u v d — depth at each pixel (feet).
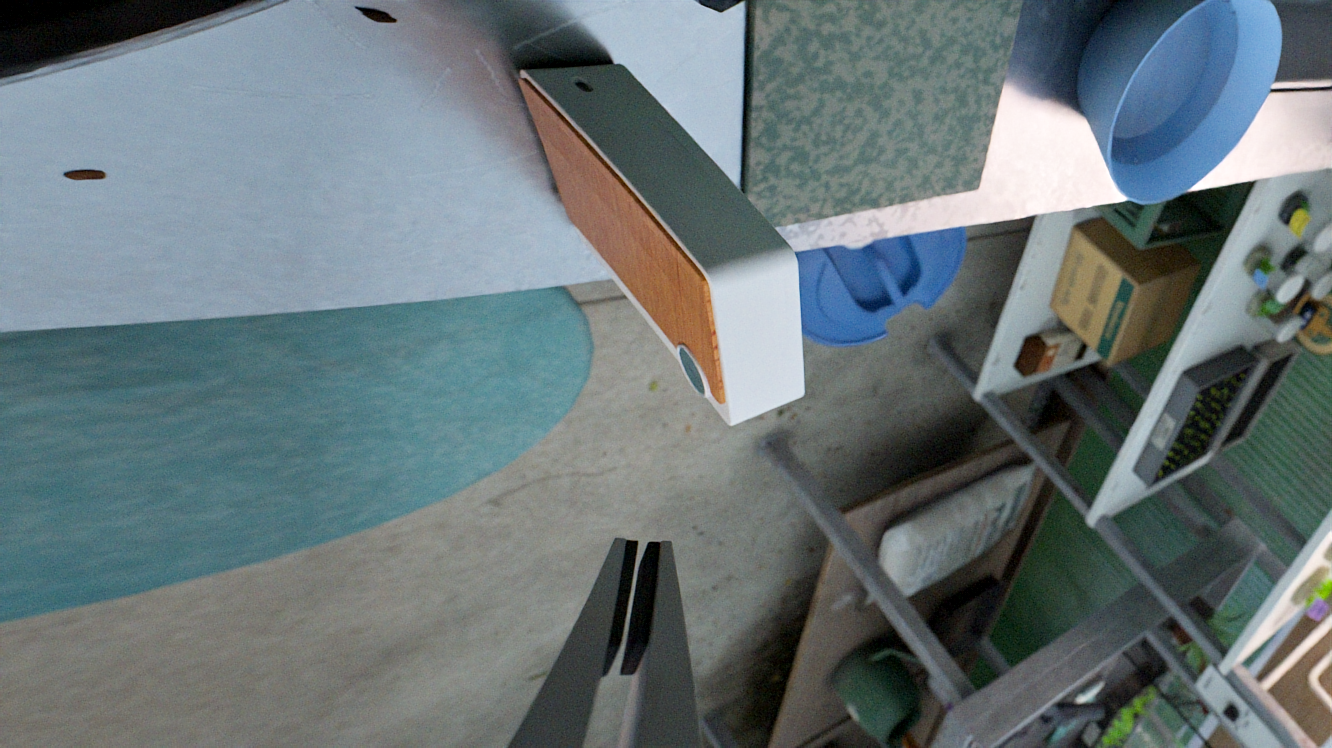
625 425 5.420
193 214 1.062
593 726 7.292
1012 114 1.714
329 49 1.017
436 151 1.110
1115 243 6.165
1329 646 7.224
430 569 5.272
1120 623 6.214
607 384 5.136
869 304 4.411
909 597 8.078
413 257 1.172
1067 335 6.903
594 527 5.814
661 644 0.499
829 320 4.216
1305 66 2.542
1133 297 5.962
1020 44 1.613
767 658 8.495
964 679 5.603
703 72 1.238
